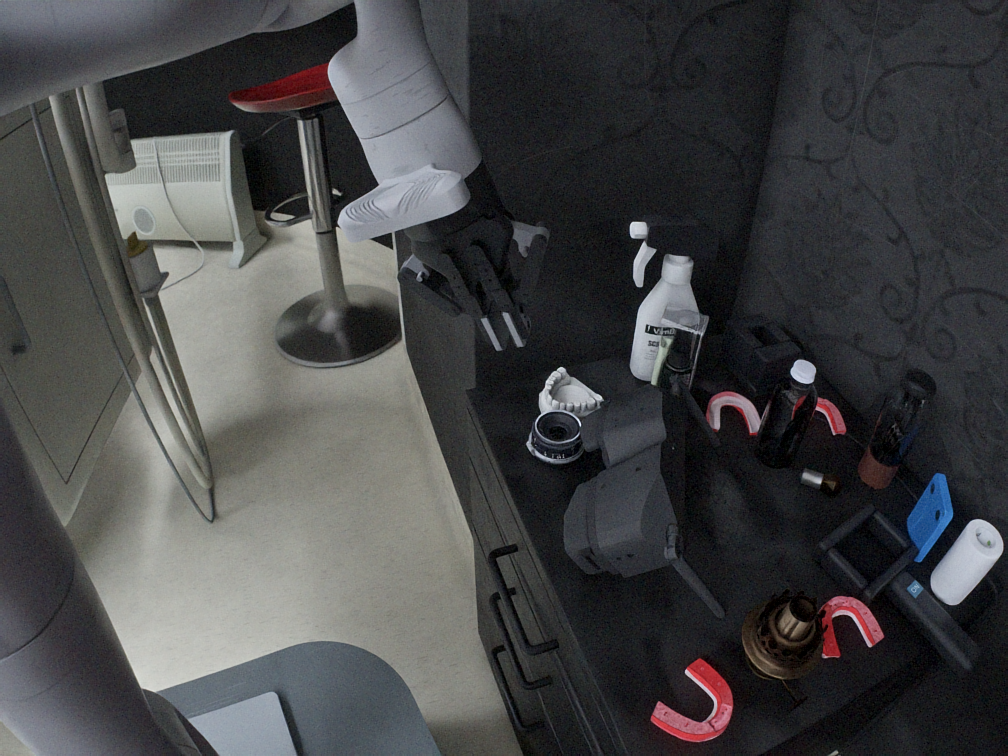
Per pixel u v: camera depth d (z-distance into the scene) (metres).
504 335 0.531
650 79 0.634
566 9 0.557
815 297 0.725
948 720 0.565
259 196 2.132
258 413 1.501
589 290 0.795
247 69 1.808
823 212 0.674
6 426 0.183
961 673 0.407
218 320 1.812
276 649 1.034
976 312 0.491
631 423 0.534
